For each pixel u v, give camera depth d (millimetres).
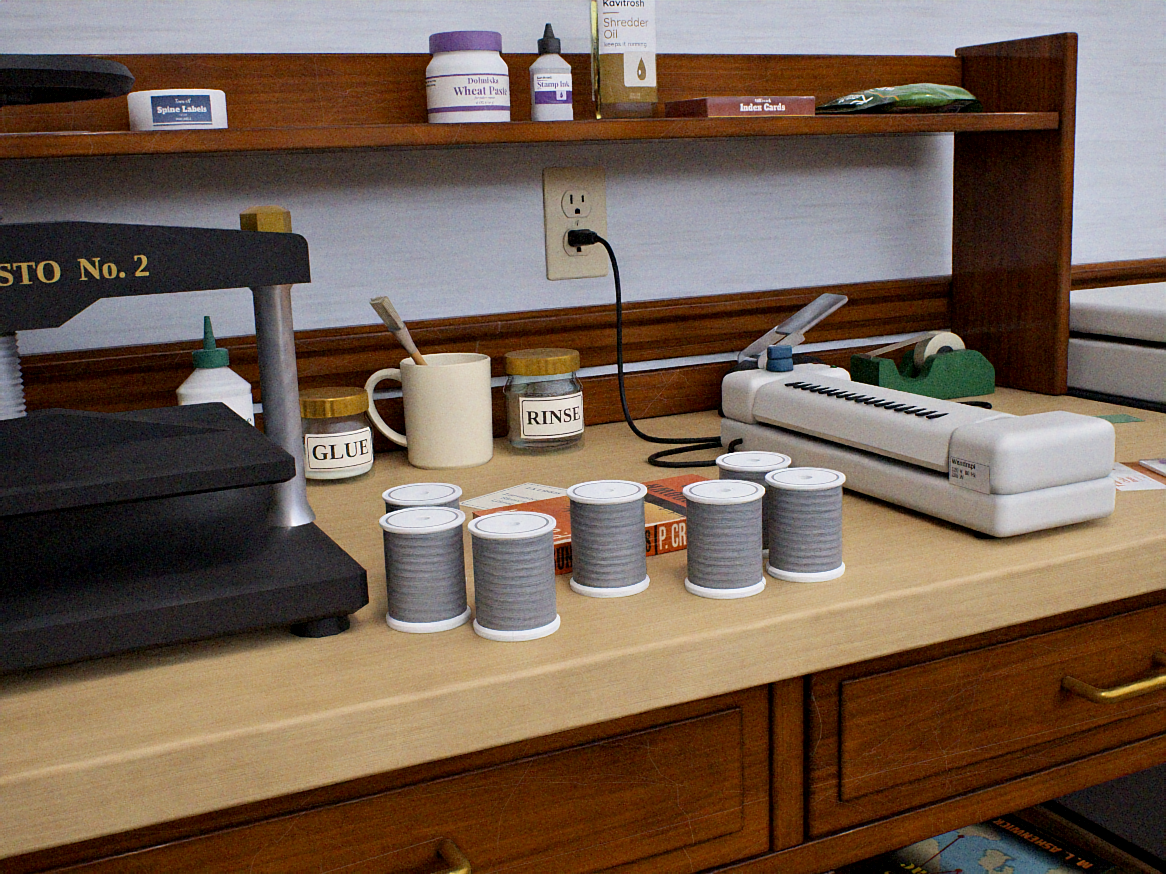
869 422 980
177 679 690
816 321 1344
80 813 597
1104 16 1595
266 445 762
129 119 1029
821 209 1463
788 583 810
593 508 787
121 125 1095
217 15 1155
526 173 1306
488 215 1296
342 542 942
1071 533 892
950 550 865
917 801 872
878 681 836
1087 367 1415
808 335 1474
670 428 1309
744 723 799
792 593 791
